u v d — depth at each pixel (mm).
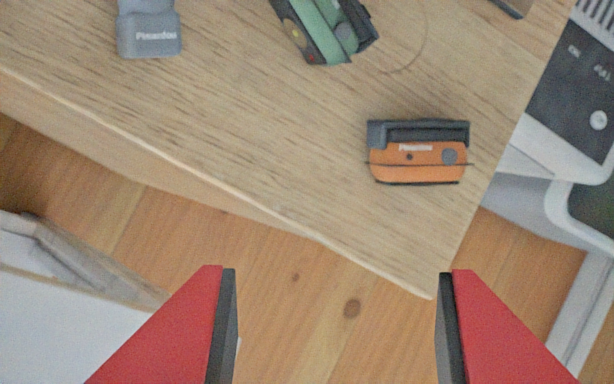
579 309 1771
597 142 1196
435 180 707
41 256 1277
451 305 166
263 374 1638
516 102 762
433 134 701
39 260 1279
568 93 1175
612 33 1189
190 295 167
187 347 155
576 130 1184
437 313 175
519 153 1234
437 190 744
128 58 641
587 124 1189
